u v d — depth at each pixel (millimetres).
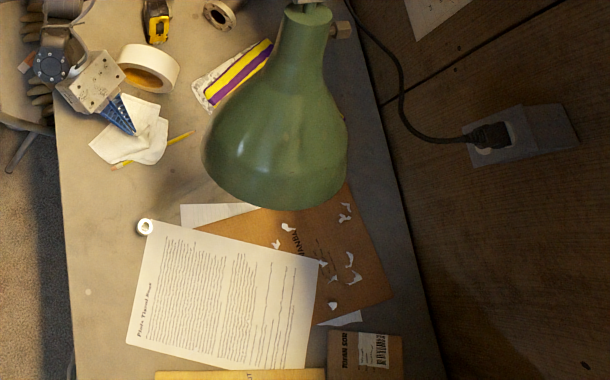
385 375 868
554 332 695
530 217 697
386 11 968
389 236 936
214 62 1031
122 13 1061
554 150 642
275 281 911
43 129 1259
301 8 492
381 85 1010
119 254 929
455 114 813
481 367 818
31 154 1748
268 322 890
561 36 634
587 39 609
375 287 908
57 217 1690
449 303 869
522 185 703
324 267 918
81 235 938
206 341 887
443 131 845
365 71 1024
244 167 551
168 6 1065
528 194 696
